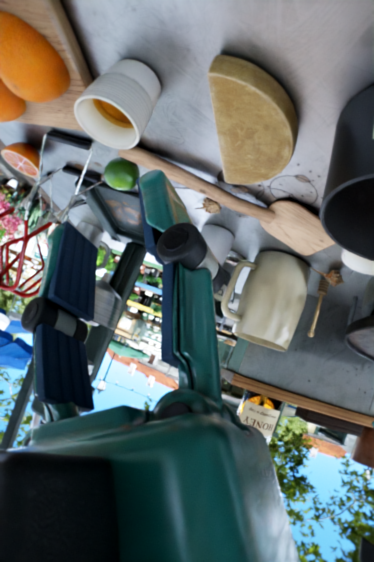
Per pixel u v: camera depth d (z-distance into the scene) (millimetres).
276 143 220
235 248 531
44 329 96
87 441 53
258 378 566
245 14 151
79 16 185
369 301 395
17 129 376
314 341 583
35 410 449
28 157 386
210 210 379
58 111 284
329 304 603
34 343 93
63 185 530
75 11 182
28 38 188
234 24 159
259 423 606
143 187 110
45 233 498
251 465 53
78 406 90
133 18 175
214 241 462
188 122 269
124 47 201
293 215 343
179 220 100
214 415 58
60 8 179
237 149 243
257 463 58
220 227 466
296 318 452
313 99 192
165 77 222
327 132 217
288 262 456
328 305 603
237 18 155
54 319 103
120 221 603
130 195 457
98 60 221
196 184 339
